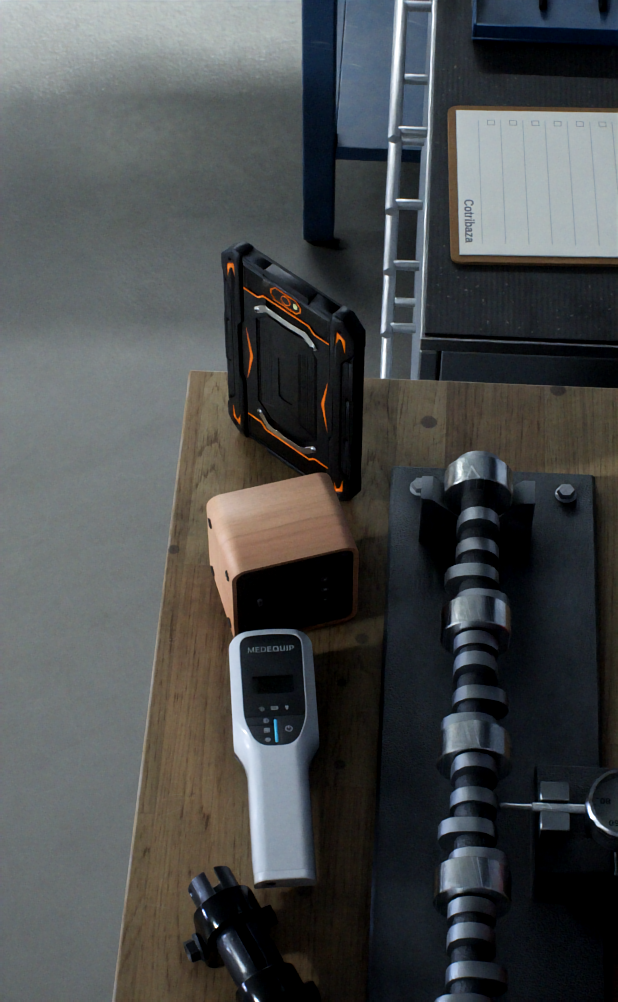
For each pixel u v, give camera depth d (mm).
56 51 3569
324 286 3258
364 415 1937
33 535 2976
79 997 2570
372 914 1627
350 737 1736
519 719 1729
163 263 3284
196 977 1611
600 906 1631
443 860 1653
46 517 2995
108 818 2714
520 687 1747
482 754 1610
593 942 1613
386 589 1806
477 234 2064
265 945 1567
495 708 1658
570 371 2021
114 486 3028
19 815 2716
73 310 3226
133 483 3031
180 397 3126
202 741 1733
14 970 2590
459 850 1573
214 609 1810
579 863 1597
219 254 3296
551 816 1601
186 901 1649
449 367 2025
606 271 2044
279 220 3340
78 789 2738
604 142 2141
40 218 3339
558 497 1860
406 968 1599
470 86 2196
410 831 1668
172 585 1824
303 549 1722
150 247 3304
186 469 1899
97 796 2732
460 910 1544
